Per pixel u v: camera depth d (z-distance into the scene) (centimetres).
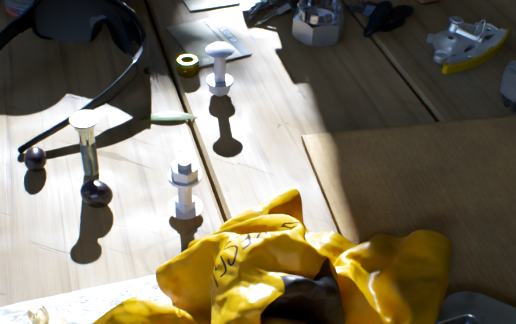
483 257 50.2
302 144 59.9
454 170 57.3
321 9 73.6
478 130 61.5
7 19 73.9
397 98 65.6
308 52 71.1
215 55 61.3
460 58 69.6
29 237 50.7
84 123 52.6
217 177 56.3
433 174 56.9
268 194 55.1
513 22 77.5
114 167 56.8
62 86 65.1
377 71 68.9
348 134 60.4
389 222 52.5
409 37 74.1
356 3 78.9
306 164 58.0
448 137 60.6
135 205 53.6
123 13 66.2
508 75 63.2
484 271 49.2
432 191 55.3
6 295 46.6
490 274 49.0
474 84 67.9
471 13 78.7
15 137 59.2
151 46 70.9
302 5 72.7
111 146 58.8
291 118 62.6
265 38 72.9
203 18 75.5
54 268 48.6
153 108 63.0
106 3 67.0
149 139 59.7
